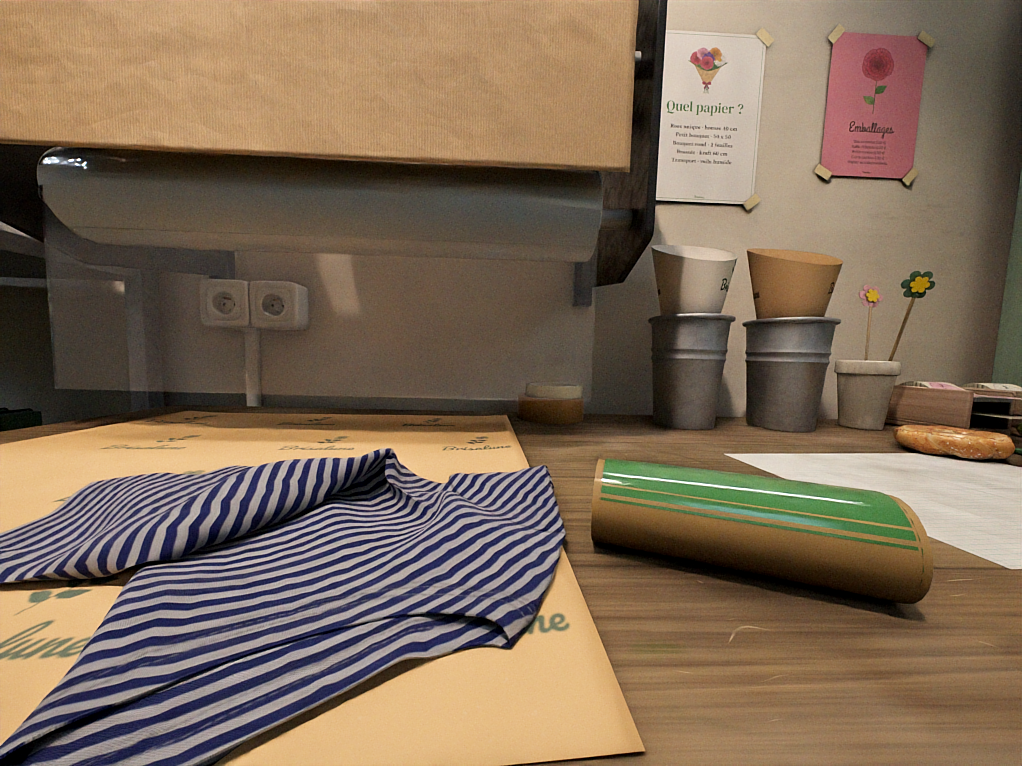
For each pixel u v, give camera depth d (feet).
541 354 2.206
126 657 0.352
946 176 2.193
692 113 2.104
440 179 1.161
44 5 1.013
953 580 0.555
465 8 1.051
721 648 0.411
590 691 0.347
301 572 0.501
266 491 0.619
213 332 2.132
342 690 0.332
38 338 2.103
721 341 1.650
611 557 0.592
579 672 0.367
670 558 0.594
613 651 0.403
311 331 2.150
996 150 2.189
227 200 1.145
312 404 2.187
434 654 0.384
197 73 1.038
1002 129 2.180
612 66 1.074
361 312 2.150
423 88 1.061
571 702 0.337
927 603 0.499
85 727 0.292
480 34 1.056
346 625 0.410
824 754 0.303
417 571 0.500
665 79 2.082
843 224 2.198
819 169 2.150
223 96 1.045
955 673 0.386
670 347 1.700
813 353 1.650
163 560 0.511
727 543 0.519
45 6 1.013
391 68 1.054
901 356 2.281
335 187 1.146
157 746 0.283
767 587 0.525
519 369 2.210
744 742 0.310
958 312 2.269
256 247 1.293
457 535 0.565
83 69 1.027
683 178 2.132
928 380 2.301
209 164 1.141
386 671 0.369
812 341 1.647
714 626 0.445
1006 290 2.117
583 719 0.321
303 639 0.393
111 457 1.042
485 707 0.333
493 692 0.348
